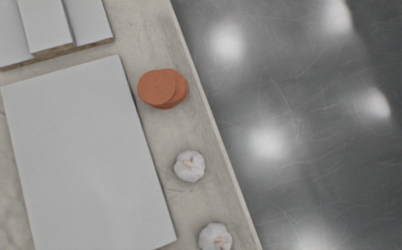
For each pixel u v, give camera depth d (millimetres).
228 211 425
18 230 397
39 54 436
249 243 417
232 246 415
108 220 395
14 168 416
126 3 492
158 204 405
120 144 420
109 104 432
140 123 434
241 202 430
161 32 485
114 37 476
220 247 372
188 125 451
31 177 400
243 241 417
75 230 388
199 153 442
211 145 446
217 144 448
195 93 464
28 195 394
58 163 407
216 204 426
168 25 489
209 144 446
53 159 408
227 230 419
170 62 473
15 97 424
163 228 398
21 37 446
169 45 480
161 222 399
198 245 411
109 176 408
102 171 409
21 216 402
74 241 385
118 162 414
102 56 466
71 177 404
